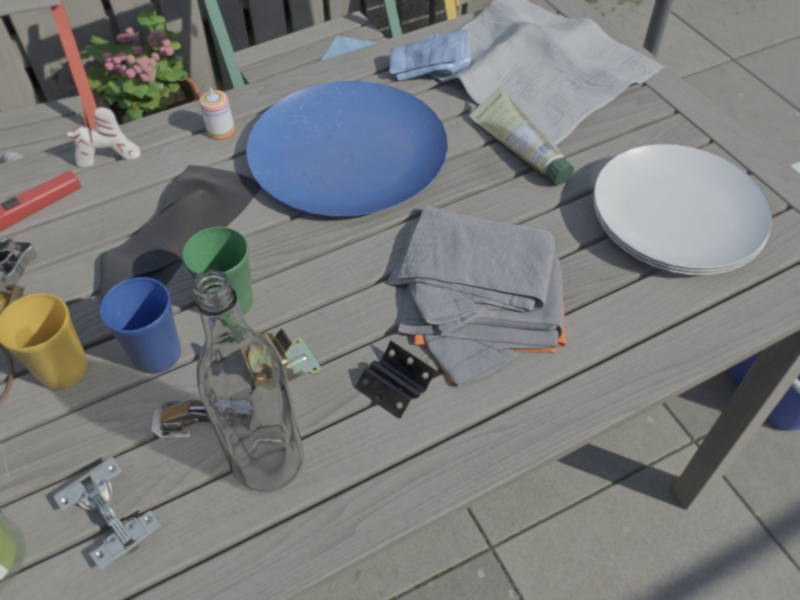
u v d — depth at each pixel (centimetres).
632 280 94.8
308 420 82.5
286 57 167.1
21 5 138.1
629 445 161.9
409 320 89.1
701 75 239.3
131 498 77.3
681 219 98.1
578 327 89.8
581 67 118.1
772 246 97.2
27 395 84.7
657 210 99.1
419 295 90.1
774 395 118.6
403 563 147.0
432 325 88.3
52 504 76.9
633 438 162.9
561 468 158.8
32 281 94.7
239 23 214.3
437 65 115.5
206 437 81.4
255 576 72.4
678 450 161.4
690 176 102.8
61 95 205.5
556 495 155.2
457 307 88.4
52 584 72.1
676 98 115.5
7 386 85.0
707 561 146.7
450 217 98.2
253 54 167.8
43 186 101.9
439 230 95.9
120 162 107.8
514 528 151.1
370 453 80.1
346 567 73.2
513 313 88.8
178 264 96.0
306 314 91.3
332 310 91.6
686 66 242.2
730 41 250.3
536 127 105.9
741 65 242.7
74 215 101.5
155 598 71.2
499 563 147.2
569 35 121.4
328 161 107.1
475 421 82.8
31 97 201.8
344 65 121.2
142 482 78.3
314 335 89.4
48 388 85.2
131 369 86.7
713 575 145.1
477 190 104.4
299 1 218.0
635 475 157.6
